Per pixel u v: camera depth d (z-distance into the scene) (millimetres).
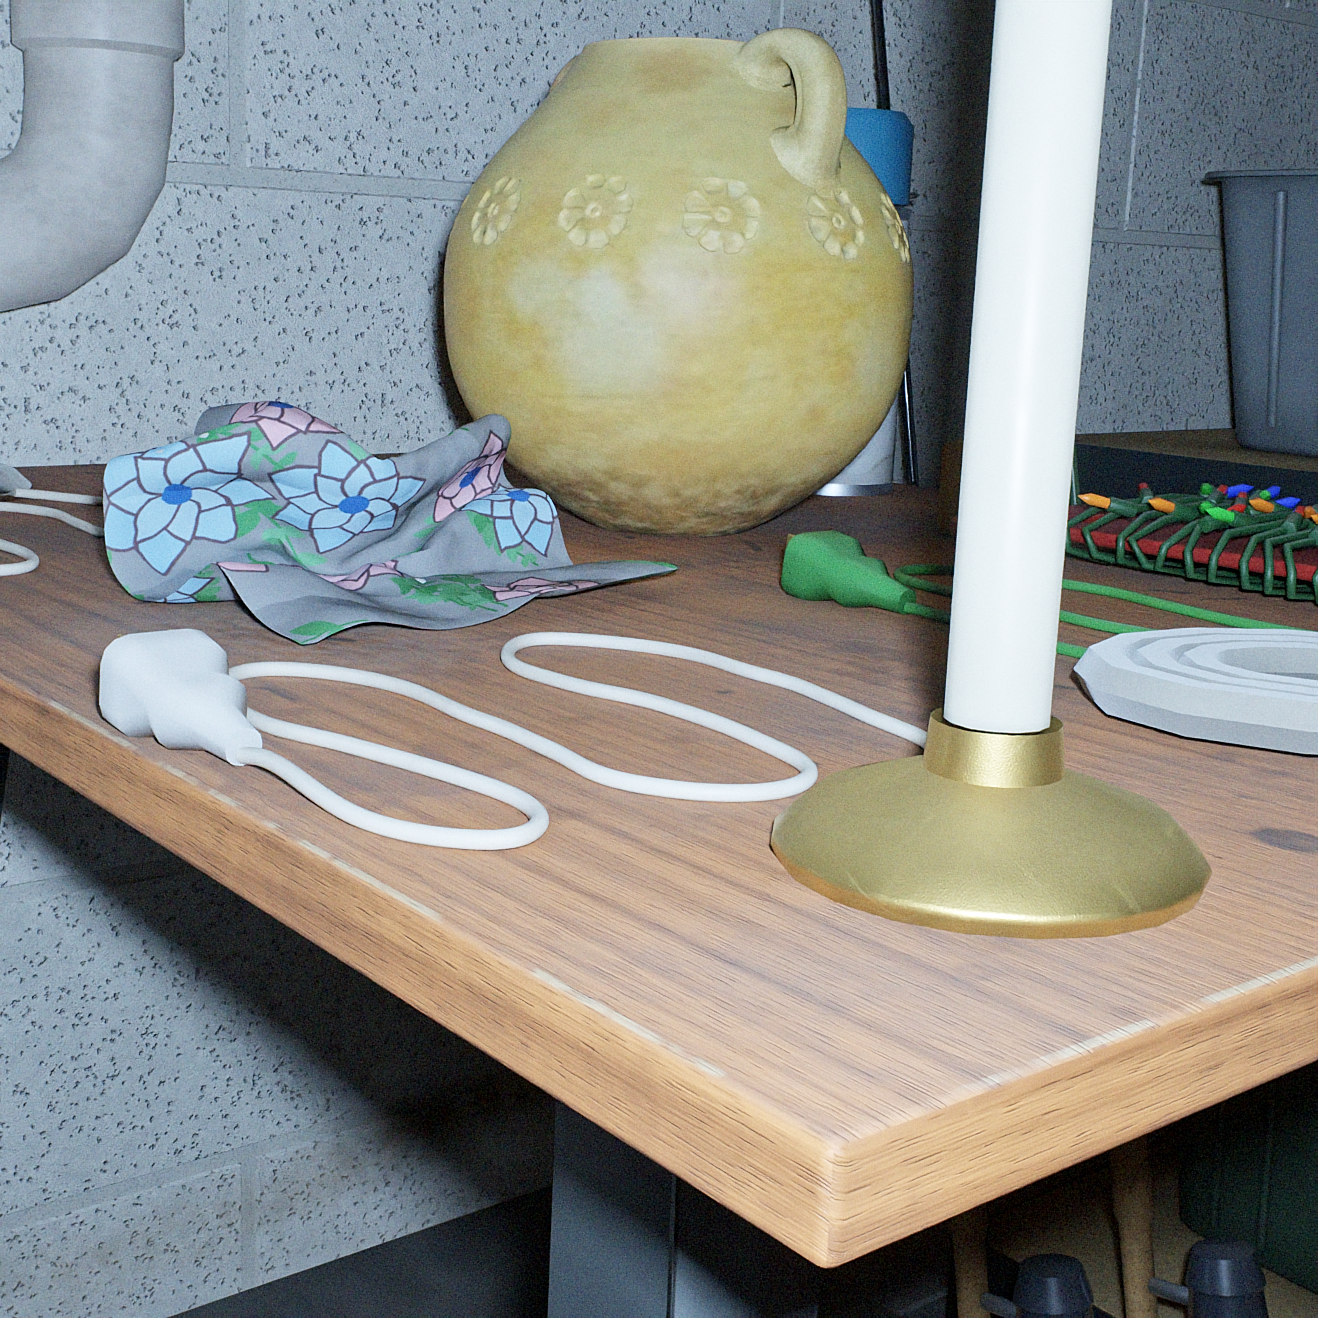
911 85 1353
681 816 388
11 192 889
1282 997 310
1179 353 1618
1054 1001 295
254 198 1045
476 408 779
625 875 349
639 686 507
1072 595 685
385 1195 1239
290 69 1044
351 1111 1210
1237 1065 305
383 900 334
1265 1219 1473
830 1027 282
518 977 301
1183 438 1433
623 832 375
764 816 390
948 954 314
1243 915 340
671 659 544
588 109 738
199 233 1028
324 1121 1198
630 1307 419
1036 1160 273
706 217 705
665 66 737
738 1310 419
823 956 311
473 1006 312
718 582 682
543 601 630
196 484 608
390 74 1084
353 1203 1223
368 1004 1202
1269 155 1647
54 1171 1083
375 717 461
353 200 1084
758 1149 256
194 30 1006
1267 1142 1457
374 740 439
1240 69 1597
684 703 489
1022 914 321
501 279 734
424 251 1121
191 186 1020
